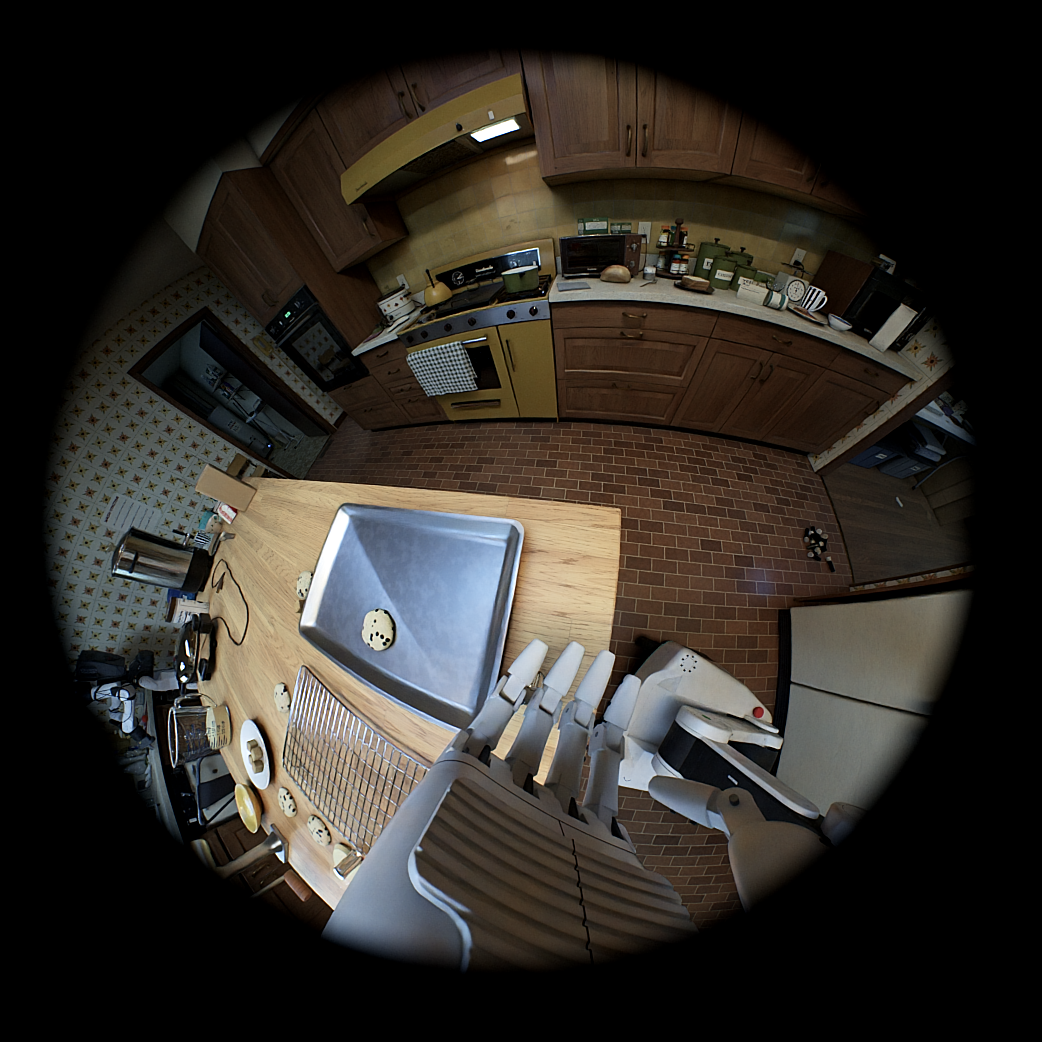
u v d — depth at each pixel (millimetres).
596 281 720
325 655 228
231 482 492
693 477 1123
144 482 592
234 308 888
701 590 866
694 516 1029
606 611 209
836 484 767
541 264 859
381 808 134
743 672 629
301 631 253
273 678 245
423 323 914
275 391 1680
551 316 840
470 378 1169
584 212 578
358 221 519
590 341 886
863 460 658
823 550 665
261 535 442
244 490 543
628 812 471
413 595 264
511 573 229
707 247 476
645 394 1068
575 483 1294
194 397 1771
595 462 1326
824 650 361
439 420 1716
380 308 1049
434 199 571
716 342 648
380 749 177
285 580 338
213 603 399
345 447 2190
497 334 931
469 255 885
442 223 701
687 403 1009
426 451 1738
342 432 2402
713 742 259
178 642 230
